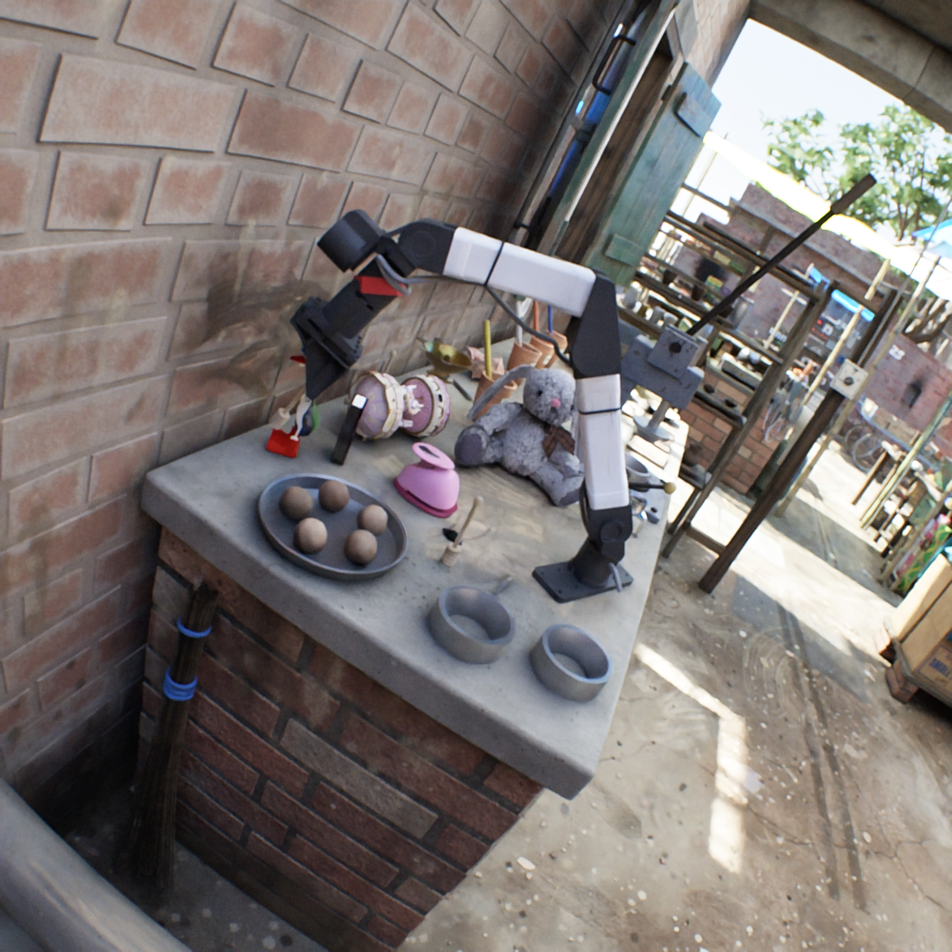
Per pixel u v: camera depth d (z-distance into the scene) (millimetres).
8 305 455
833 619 3615
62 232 471
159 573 826
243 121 591
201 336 747
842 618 3688
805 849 1847
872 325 2471
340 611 711
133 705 1056
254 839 989
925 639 3050
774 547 4166
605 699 782
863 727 2680
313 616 718
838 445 9993
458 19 801
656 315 4724
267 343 899
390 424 1035
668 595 2930
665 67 1983
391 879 893
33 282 469
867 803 2190
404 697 713
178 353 723
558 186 1370
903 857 1977
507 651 781
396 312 1244
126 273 573
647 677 2327
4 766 736
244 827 991
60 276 495
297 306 908
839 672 3040
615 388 823
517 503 1120
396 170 933
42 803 875
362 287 763
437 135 973
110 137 454
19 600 650
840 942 1535
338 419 1090
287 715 833
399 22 700
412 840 840
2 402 503
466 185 1185
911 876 1897
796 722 2485
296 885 1006
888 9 2262
